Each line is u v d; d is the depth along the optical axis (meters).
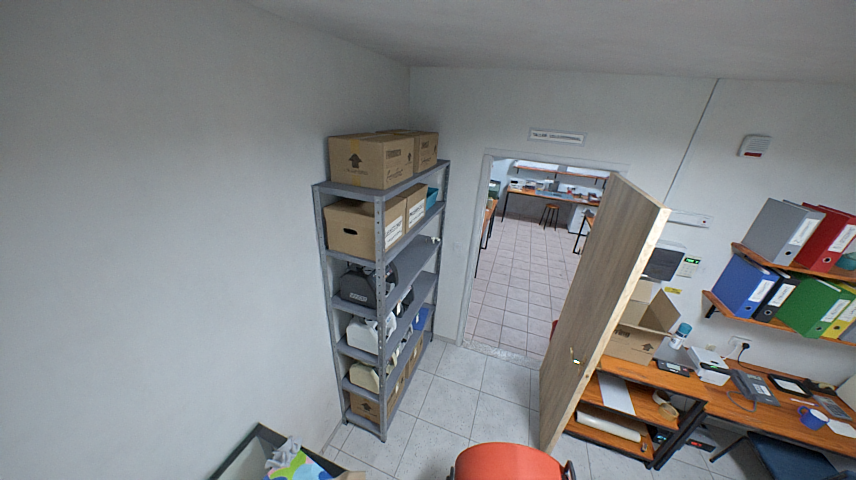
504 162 6.519
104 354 0.701
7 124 0.495
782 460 1.665
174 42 0.706
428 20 0.933
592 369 1.514
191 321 0.902
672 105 1.596
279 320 1.292
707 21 0.731
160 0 0.661
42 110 0.530
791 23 0.686
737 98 1.484
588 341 1.586
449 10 0.824
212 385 1.021
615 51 1.135
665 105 1.607
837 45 0.805
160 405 0.857
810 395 1.727
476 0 0.734
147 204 0.727
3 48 0.474
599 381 2.056
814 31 0.721
